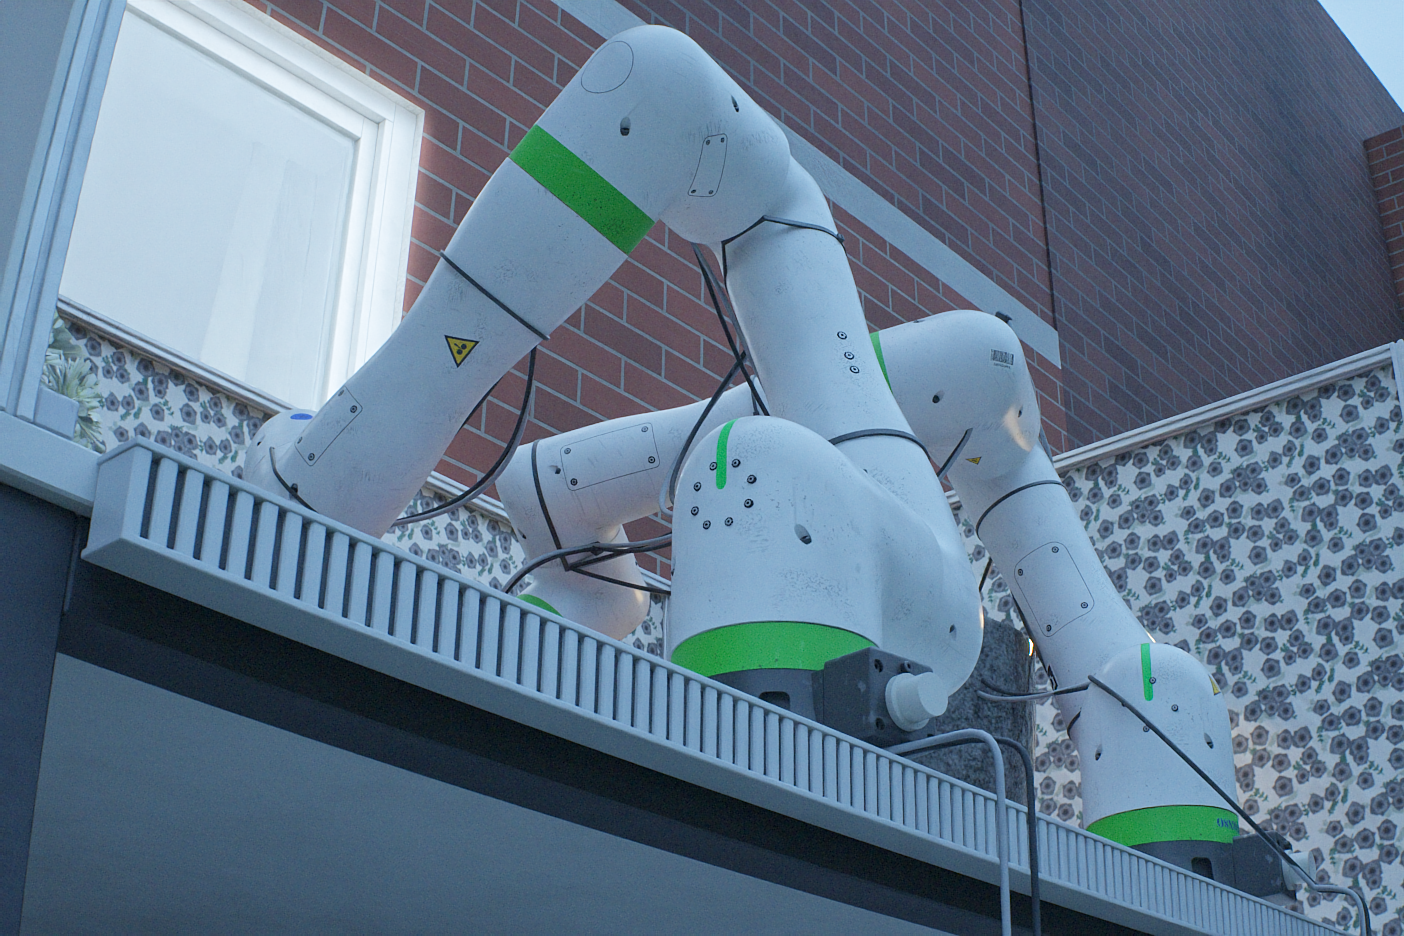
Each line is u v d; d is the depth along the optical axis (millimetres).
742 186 1454
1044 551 1825
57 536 686
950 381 1727
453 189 3241
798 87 4324
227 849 1165
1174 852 1457
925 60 4909
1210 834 1469
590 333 3424
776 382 1445
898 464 1357
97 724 936
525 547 1851
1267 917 1377
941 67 4975
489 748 837
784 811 970
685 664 1129
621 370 3464
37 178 712
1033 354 4855
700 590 1138
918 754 1078
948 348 1731
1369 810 2132
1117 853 1201
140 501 674
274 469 1437
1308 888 2149
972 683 1779
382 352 1430
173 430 2350
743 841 961
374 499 1421
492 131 3373
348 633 743
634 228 1416
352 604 745
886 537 1193
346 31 3138
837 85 4477
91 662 727
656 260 3654
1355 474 2310
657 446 1793
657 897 1254
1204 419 2477
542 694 815
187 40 2905
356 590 748
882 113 4617
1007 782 1770
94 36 761
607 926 1342
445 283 1411
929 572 1241
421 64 3270
